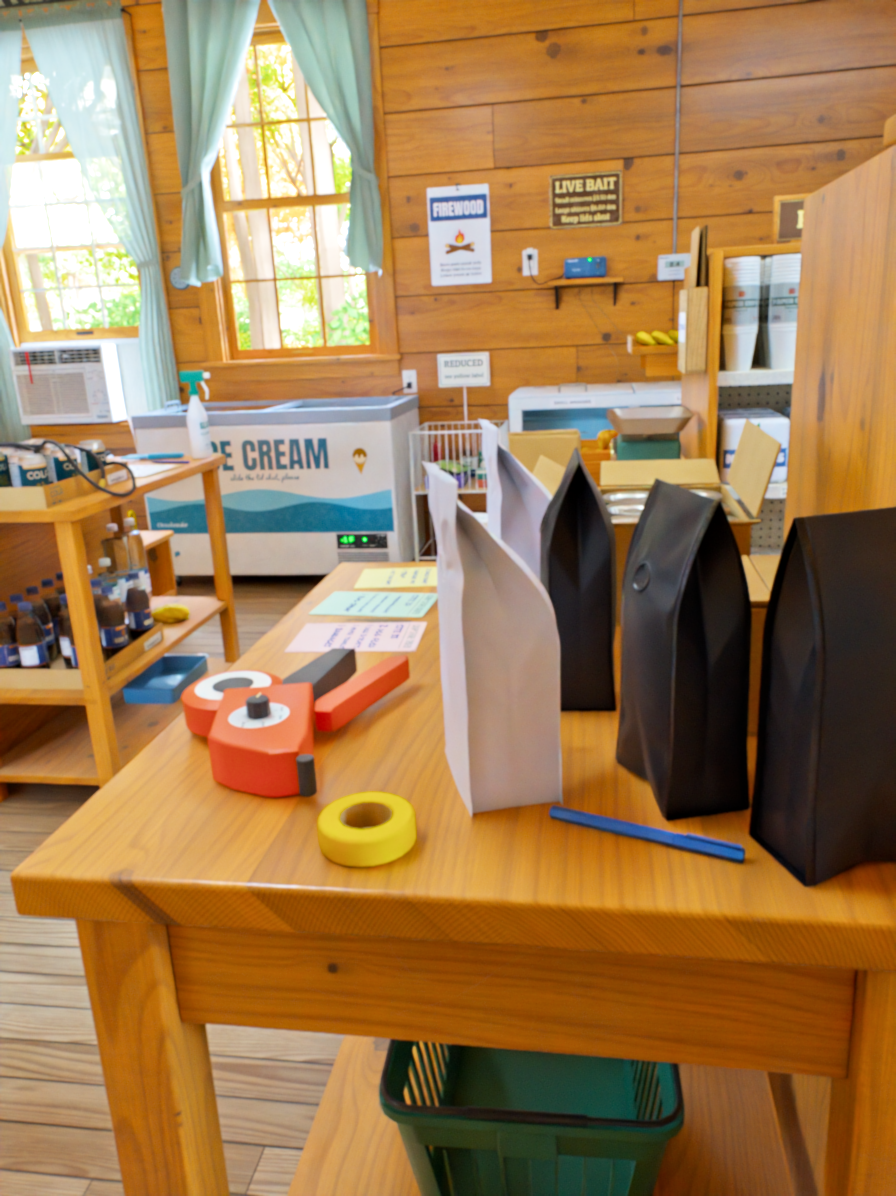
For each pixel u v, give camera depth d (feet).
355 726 2.726
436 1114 3.027
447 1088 3.915
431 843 2.091
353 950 2.148
